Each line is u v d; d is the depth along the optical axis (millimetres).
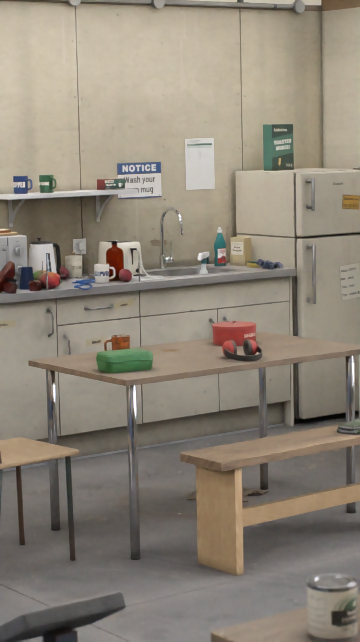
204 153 9187
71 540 6280
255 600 5708
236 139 9321
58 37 8543
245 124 9350
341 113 9553
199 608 5628
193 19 9062
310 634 2736
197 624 5447
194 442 8606
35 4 8441
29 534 6716
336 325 9069
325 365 9046
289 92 9527
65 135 8622
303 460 8080
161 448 8464
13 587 5939
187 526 6792
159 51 8942
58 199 8632
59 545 6527
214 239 9289
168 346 7036
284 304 8888
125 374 6257
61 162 8622
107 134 8783
